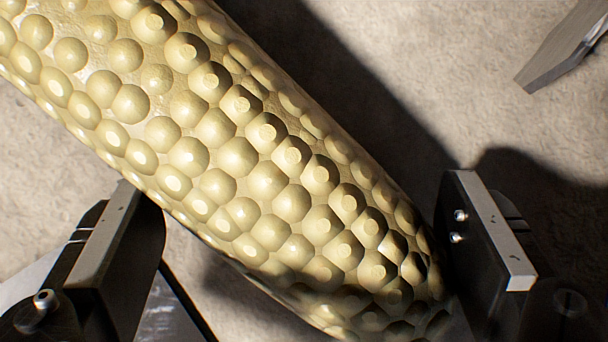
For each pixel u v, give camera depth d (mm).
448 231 110
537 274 81
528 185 140
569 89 141
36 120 130
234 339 133
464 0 139
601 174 142
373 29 137
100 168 131
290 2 135
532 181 140
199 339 130
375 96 137
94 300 82
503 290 83
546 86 141
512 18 140
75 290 80
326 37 136
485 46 140
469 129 139
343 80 136
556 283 78
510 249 86
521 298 82
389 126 137
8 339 70
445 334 138
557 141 141
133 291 97
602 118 142
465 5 139
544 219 141
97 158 131
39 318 72
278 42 135
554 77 117
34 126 130
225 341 133
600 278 142
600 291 142
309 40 136
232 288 133
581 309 72
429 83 138
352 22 137
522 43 140
